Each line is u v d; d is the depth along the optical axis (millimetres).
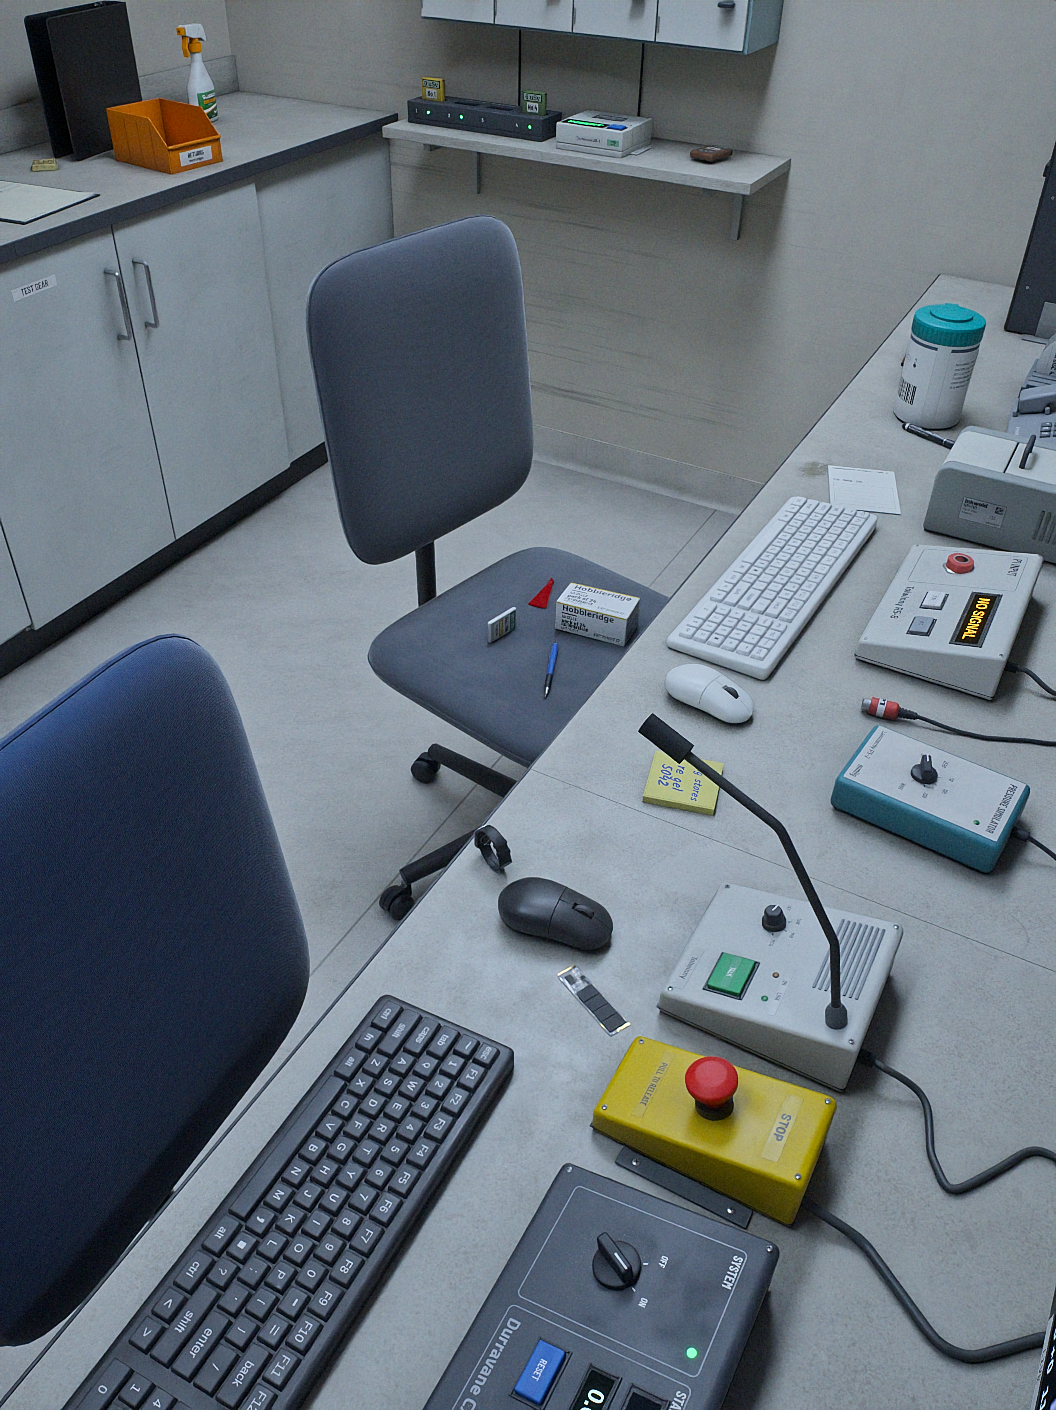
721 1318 741
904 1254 835
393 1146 870
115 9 2560
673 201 2786
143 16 2865
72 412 2402
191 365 2666
